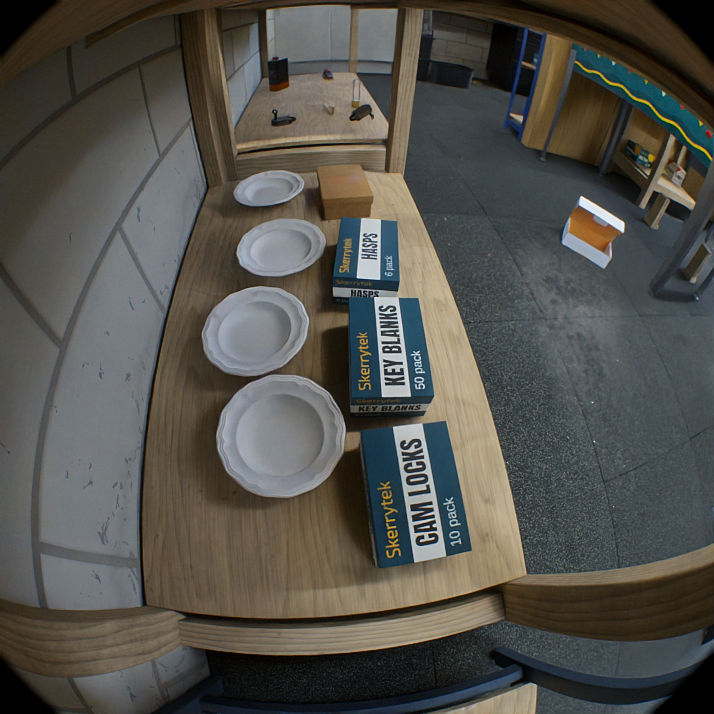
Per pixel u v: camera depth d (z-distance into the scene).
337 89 1.418
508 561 0.392
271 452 0.466
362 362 0.475
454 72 2.269
